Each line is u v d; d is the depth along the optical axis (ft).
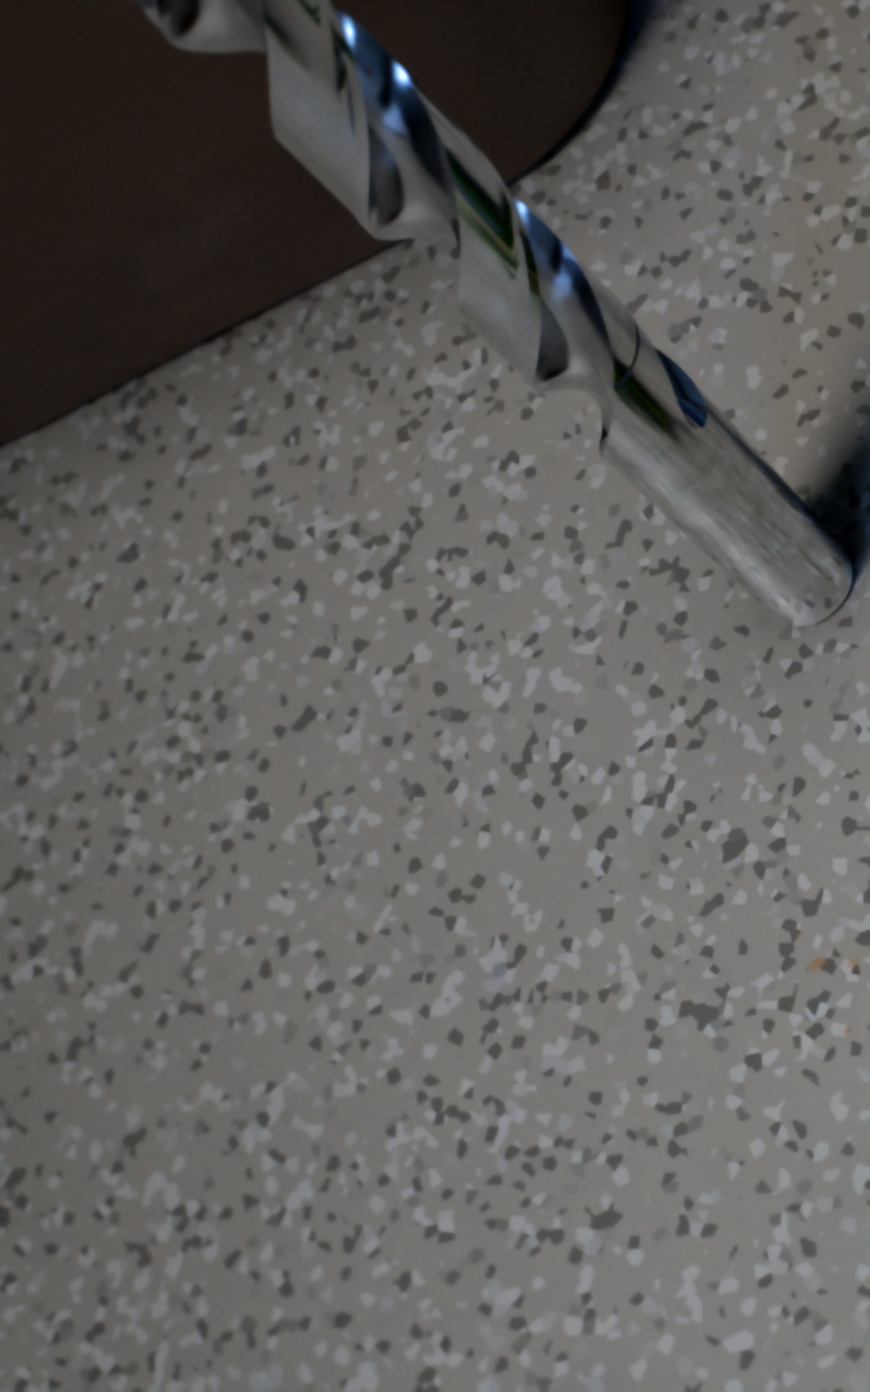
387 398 1.556
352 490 1.542
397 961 1.428
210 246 1.527
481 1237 1.358
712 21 1.567
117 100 1.396
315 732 1.495
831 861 1.361
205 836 1.496
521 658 1.465
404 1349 1.351
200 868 1.490
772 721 1.400
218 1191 1.418
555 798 1.428
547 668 1.457
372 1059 1.413
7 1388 1.421
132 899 1.499
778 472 1.449
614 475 1.484
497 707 1.460
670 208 1.532
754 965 1.357
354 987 1.431
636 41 1.581
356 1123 1.404
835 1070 1.323
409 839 1.451
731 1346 1.294
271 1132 1.419
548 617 1.468
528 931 1.407
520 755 1.445
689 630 1.435
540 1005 1.390
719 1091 1.340
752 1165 1.321
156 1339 1.401
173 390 1.612
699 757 1.407
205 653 1.539
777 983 1.349
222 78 1.407
